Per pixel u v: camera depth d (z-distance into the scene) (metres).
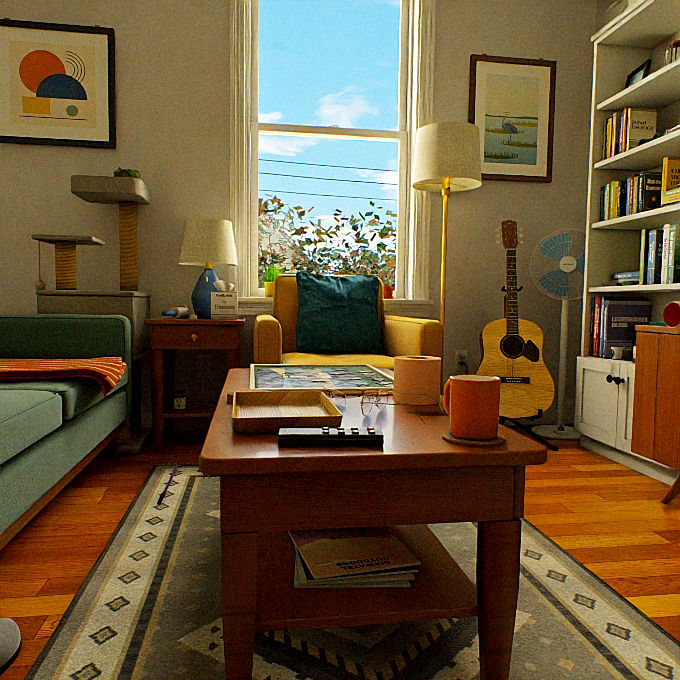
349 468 0.815
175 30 2.705
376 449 0.850
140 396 2.682
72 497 1.861
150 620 1.139
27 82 2.614
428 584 1.015
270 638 1.084
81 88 2.650
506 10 2.940
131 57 2.684
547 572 1.367
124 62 2.681
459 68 2.924
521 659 1.030
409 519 0.876
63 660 1.008
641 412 1.910
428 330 2.128
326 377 1.580
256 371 1.712
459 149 2.586
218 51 2.741
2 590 1.262
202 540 1.523
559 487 2.034
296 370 1.733
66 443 1.512
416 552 1.145
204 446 0.853
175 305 2.685
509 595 0.907
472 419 0.885
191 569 1.357
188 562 1.394
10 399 1.256
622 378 2.286
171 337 2.395
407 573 1.034
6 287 2.673
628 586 1.320
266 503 0.841
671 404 1.773
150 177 2.735
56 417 1.400
